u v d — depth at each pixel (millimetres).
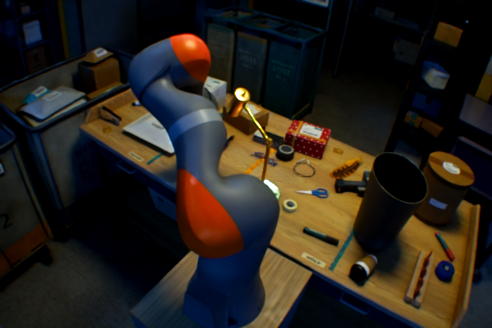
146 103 814
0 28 3905
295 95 3108
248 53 3222
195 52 821
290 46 2929
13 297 1728
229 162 1545
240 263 828
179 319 929
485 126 1723
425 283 1075
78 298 1812
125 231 2248
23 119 1735
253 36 3092
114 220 2125
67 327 1660
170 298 978
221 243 692
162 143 1553
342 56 4726
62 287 1848
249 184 741
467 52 2174
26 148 1706
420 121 2681
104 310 1782
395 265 1169
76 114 1722
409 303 1044
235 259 831
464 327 1830
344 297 1183
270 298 1012
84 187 1981
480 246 2131
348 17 4000
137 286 1937
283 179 1489
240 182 740
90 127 1666
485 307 1943
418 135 2630
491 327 1818
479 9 1872
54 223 2216
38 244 1831
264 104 3419
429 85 2499
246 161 1562
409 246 1244
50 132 1620
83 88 2292
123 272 1998
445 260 1151
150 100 801
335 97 4103
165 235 1986
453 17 2375
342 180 1457
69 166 1816
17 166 1527
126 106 1850
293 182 1479
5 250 1620
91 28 3873
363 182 1440
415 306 1035
